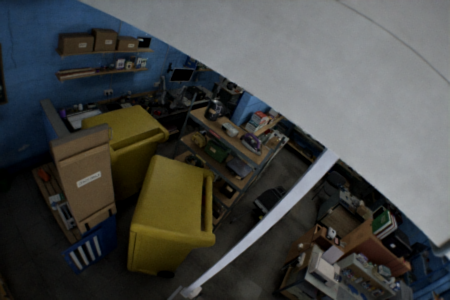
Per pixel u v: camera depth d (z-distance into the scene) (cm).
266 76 43.6
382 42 28.7
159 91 363.8
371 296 215.8
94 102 270.3
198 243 153.8
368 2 22.3
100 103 288.6
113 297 174.4
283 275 287.8
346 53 33.2
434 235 32.9
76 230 173.6
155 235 143.3
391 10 19.5
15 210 174.8
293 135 646.1
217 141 232.0
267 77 43.5
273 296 253.6
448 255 31.2
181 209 160.9
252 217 358.8
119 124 202.6
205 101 445.9
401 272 208.8
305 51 37.2
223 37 45.0
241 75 46.5
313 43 35.7
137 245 155.7
